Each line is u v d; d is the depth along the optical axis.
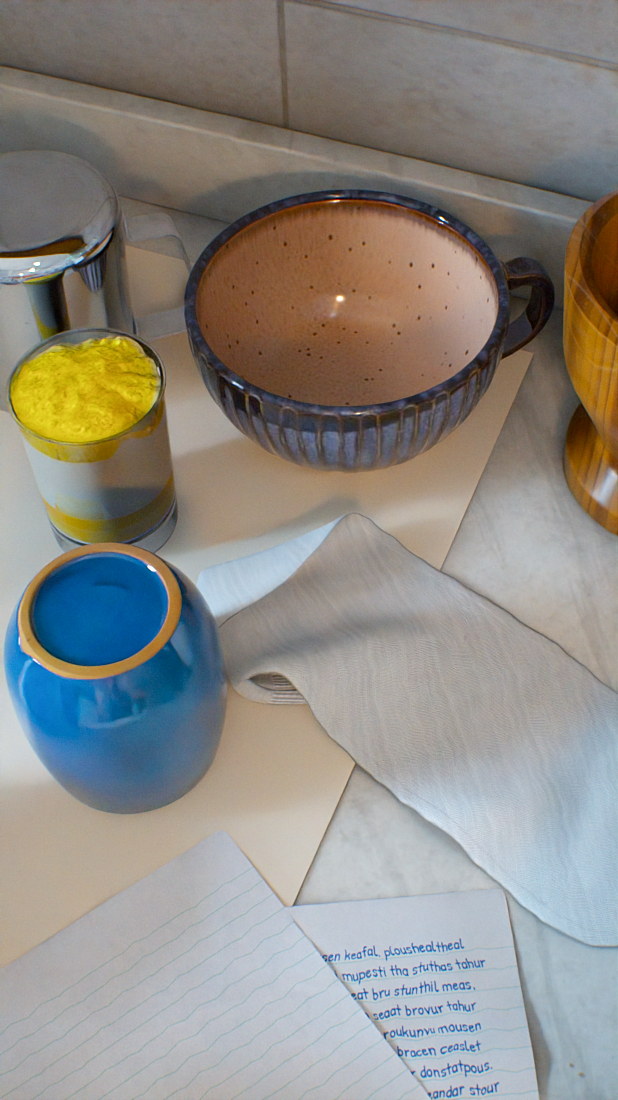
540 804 0.556
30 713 0.510
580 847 0.550
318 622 0.607
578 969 0.523
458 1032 0.508
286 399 0.593
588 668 0.602
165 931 0.533
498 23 0.640
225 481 0.666
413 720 0.586
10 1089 0.500
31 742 0.533
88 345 0.599
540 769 0.569
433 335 0.691
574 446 0.651
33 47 0.759
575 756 0.574
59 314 0.628
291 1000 0.516
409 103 0.694
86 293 0.628
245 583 0.605
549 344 0.717
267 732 0.586
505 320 0.618
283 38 0.694
